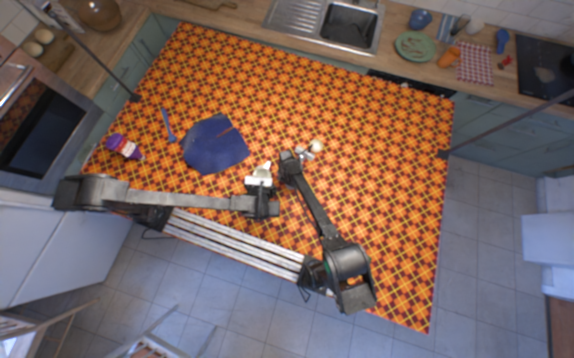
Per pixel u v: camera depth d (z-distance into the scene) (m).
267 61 1.315
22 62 0.918
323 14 1.435
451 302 1.744
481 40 1.399
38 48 1.237
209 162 1.023
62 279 1.333
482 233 1.916
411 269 0.974
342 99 1.243
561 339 1.682
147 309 1.681
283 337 1.645
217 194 1.059
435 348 1.646
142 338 1.244
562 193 1.850
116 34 1.346
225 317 1.677
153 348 1.232
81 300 1.690
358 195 1.073
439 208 1.062
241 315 1.683
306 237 1.006
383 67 1.324
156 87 1.240
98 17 1.360
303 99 1.237
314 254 0.984
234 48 1.340
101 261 1.608
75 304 1.681
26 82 0.949
